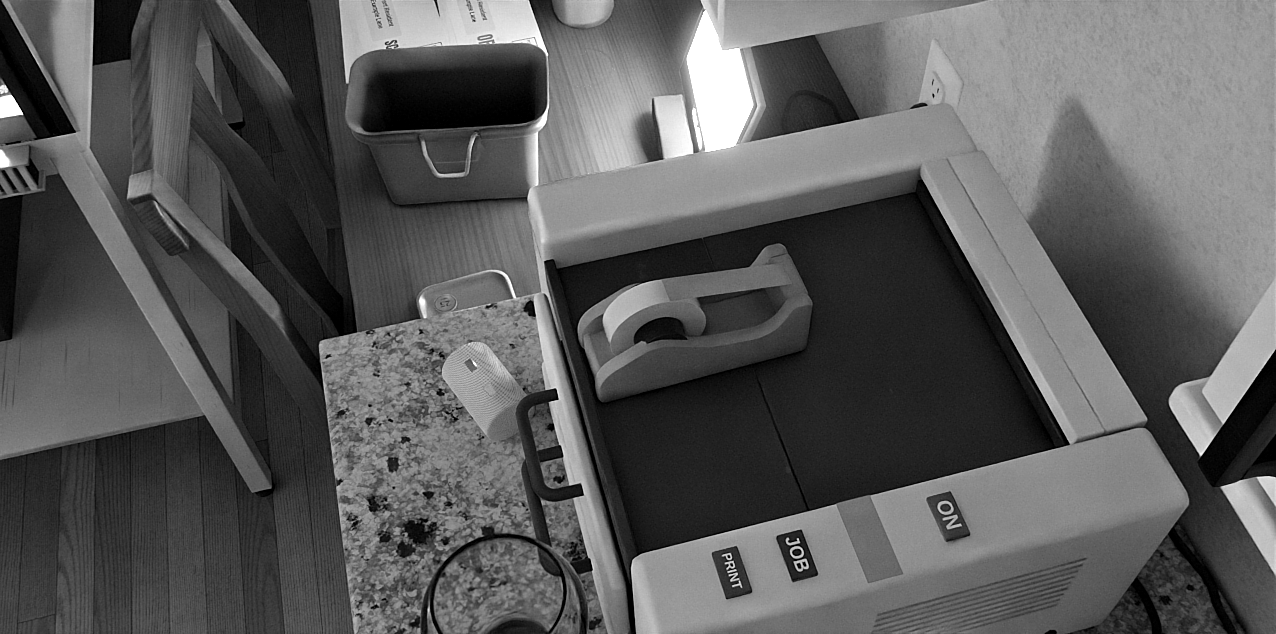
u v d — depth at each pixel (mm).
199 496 1993
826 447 785
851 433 791
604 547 766
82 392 1848
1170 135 838
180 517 1970
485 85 1338
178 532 1953
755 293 835
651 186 885
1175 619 886
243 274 1218
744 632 693
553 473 967
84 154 1358
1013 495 726
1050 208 1031
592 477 797
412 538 933
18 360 1886
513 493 956
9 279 1954
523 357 1036
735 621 683
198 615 1866
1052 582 772
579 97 1464
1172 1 803
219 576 1905
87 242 2032
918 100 1257
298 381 1349
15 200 2058
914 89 1261
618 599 763
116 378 1863
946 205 870
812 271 875
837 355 829
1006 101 1066
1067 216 1005
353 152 1412
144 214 1094
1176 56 812
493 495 955
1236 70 755
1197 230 832
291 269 1432
